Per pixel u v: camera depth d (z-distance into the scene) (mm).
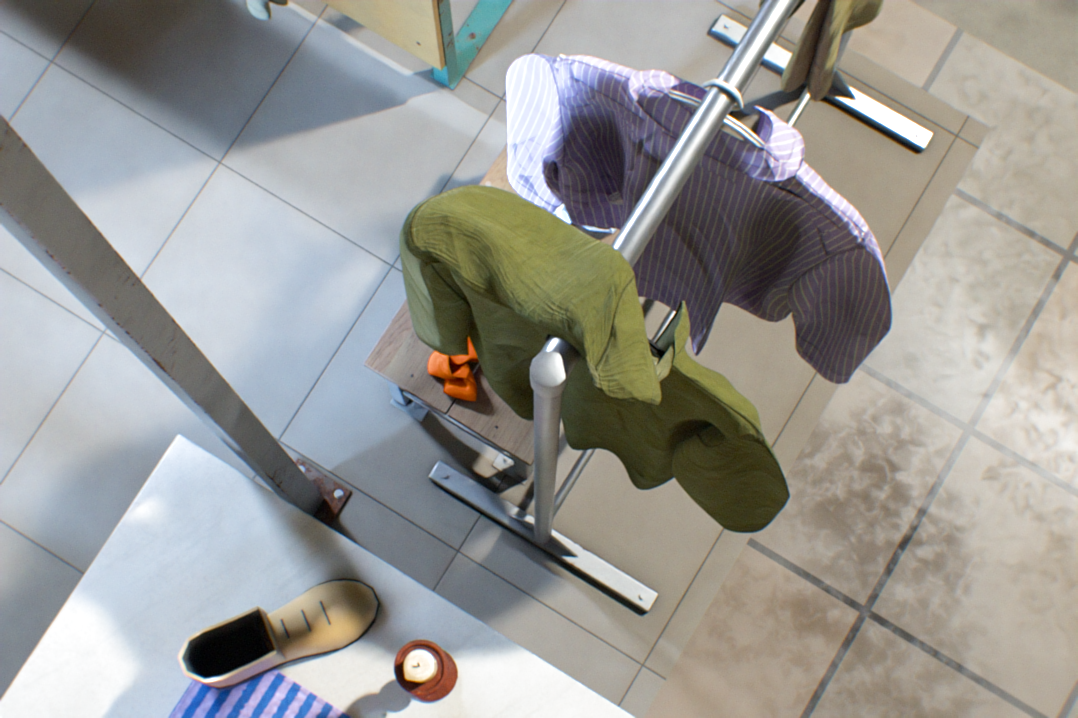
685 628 3313
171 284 3455
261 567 2580
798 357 3421
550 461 2376
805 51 2354
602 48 3556
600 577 3311
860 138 3515
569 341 1868
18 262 3465
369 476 3375
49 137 3519
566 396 2386
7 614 3321
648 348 1856
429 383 3066
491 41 3560
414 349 3079
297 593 2572
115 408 3403
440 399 3060
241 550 2585
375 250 3469
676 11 3572
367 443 3388
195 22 3570
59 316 3442
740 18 3569
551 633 3311
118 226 3480
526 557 3341
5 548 3347
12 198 1418
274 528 2592
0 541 3350
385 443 3388
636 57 3552
